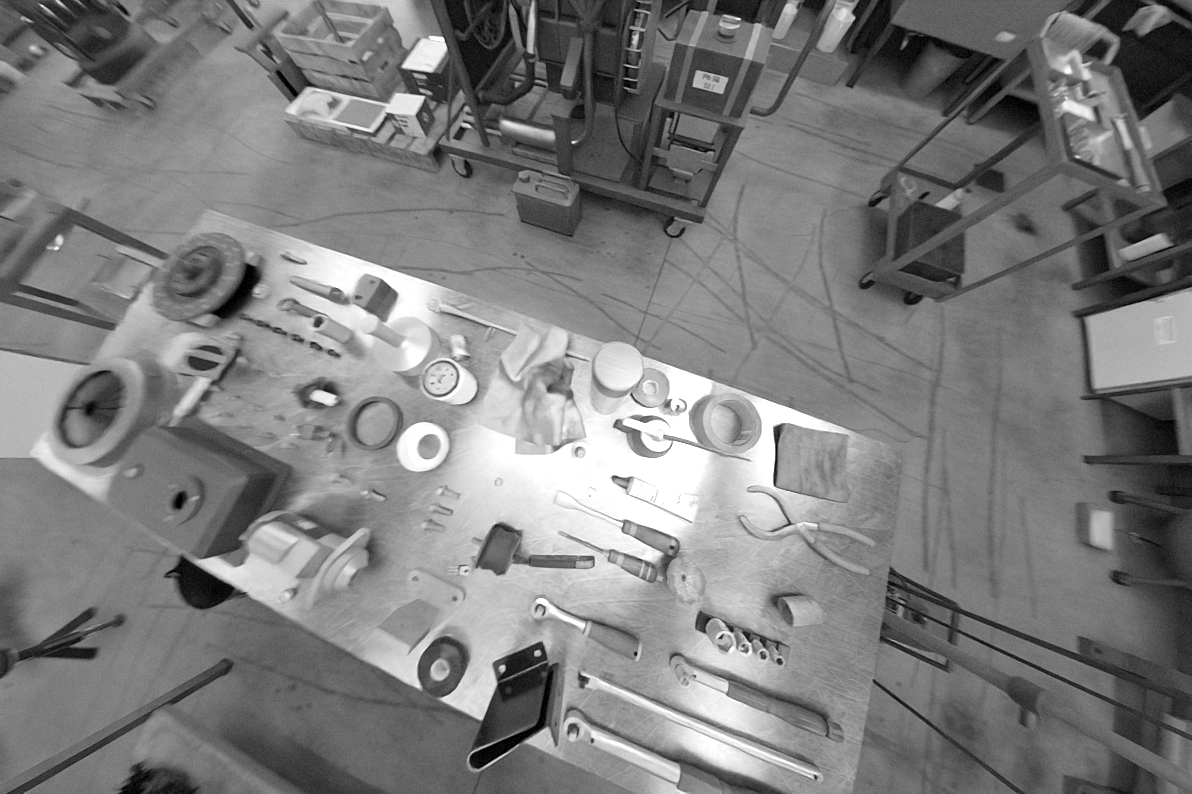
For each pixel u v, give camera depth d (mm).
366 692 1146
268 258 670
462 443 554
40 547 1297
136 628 1208
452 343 568
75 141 2032
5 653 933
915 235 1400
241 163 1886
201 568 1136
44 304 1068
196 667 1170
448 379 501
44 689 1143
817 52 1852
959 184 1446
